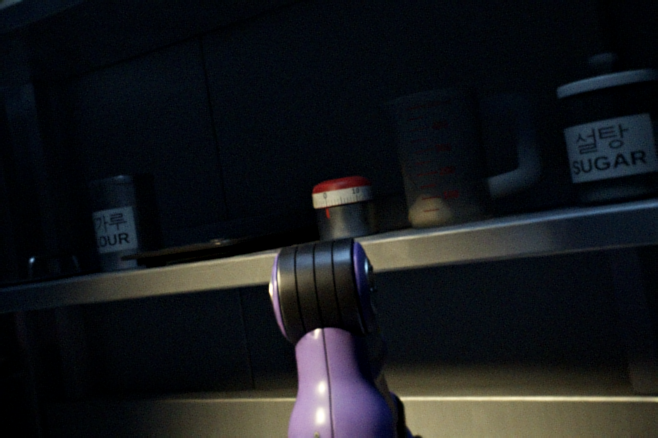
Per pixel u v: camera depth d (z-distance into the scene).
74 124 1.481
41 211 1.457
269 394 1.219
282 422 1.183
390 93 1.130
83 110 1.466
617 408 0.927
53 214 1.445
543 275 1.029
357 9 1.150
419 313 1.125
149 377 1.415
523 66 1.027
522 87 1.029
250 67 1.258
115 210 1.142
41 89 1.462
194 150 1.330
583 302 1.004
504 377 1.065
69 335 1.436
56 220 1.447
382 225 1.130
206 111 1.311
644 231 0.689
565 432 0.960
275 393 1.219
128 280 1.024
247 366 1.296
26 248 1.514
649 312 0.911
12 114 1.572
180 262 1.068
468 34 1.063
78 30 1.168
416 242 0.803
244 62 1.264
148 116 1.381
